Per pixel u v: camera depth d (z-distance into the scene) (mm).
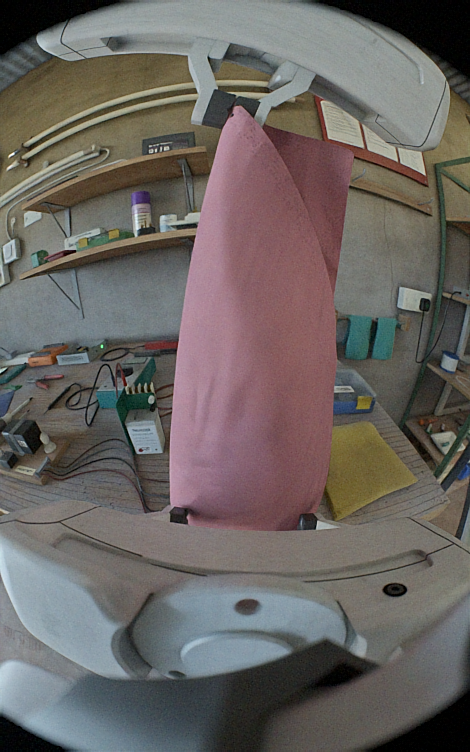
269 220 70
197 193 564
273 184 65
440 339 762
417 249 581
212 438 100
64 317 772
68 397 486
